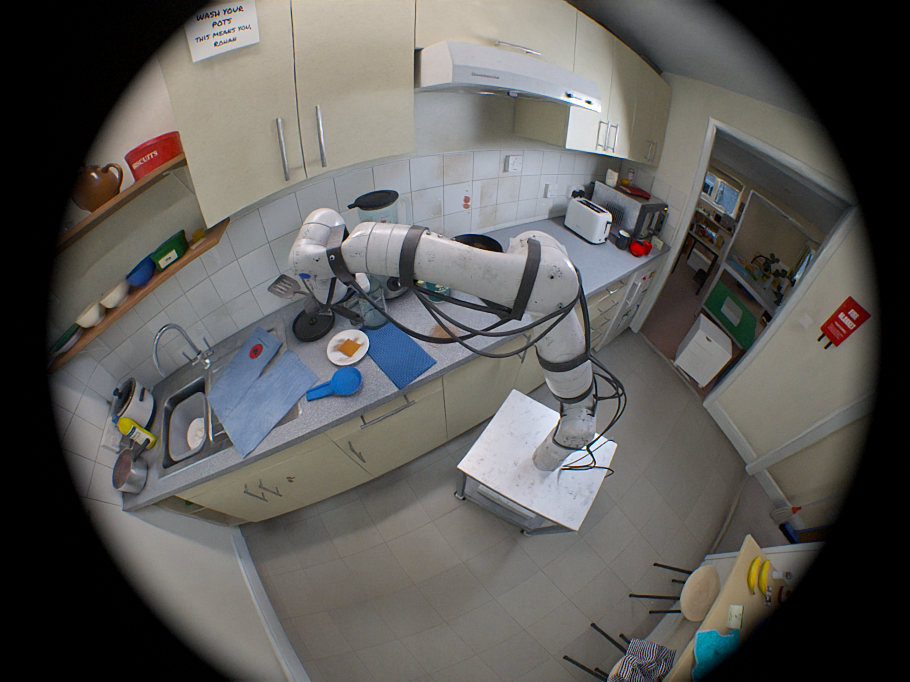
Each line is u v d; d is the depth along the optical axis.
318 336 0.883
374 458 1.095
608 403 1.738
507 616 0.812
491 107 0.891
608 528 1.142
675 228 1.452
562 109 0.750
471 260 0.310
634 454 1.459
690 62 0.463
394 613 0.804
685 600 0.433
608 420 1.649
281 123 0.342
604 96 0.718
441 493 1.356
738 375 1.254
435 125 0.855
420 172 0.981
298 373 0.789
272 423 0.657
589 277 1.175
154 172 0.227
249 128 0.316
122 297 0.320
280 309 0.997
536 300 0.327
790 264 2.102
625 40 0.571
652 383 1.834
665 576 0.789
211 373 0.754
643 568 0.885
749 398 1.168
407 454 1.258
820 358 0.534
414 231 0.317
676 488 1.224
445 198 1.136
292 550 0.966
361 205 0.748
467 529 1.212
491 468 0.798
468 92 0.727
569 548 1.092
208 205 0.365
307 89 0.335
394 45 0.344
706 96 0.628
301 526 1.097
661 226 1.526
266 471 0.718
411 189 1.017
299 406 0.711
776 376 0.903
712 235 2.488
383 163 0.868
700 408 1.630
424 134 0.865
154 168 0.228
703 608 0.361
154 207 0.355
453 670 0.537
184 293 0.625
